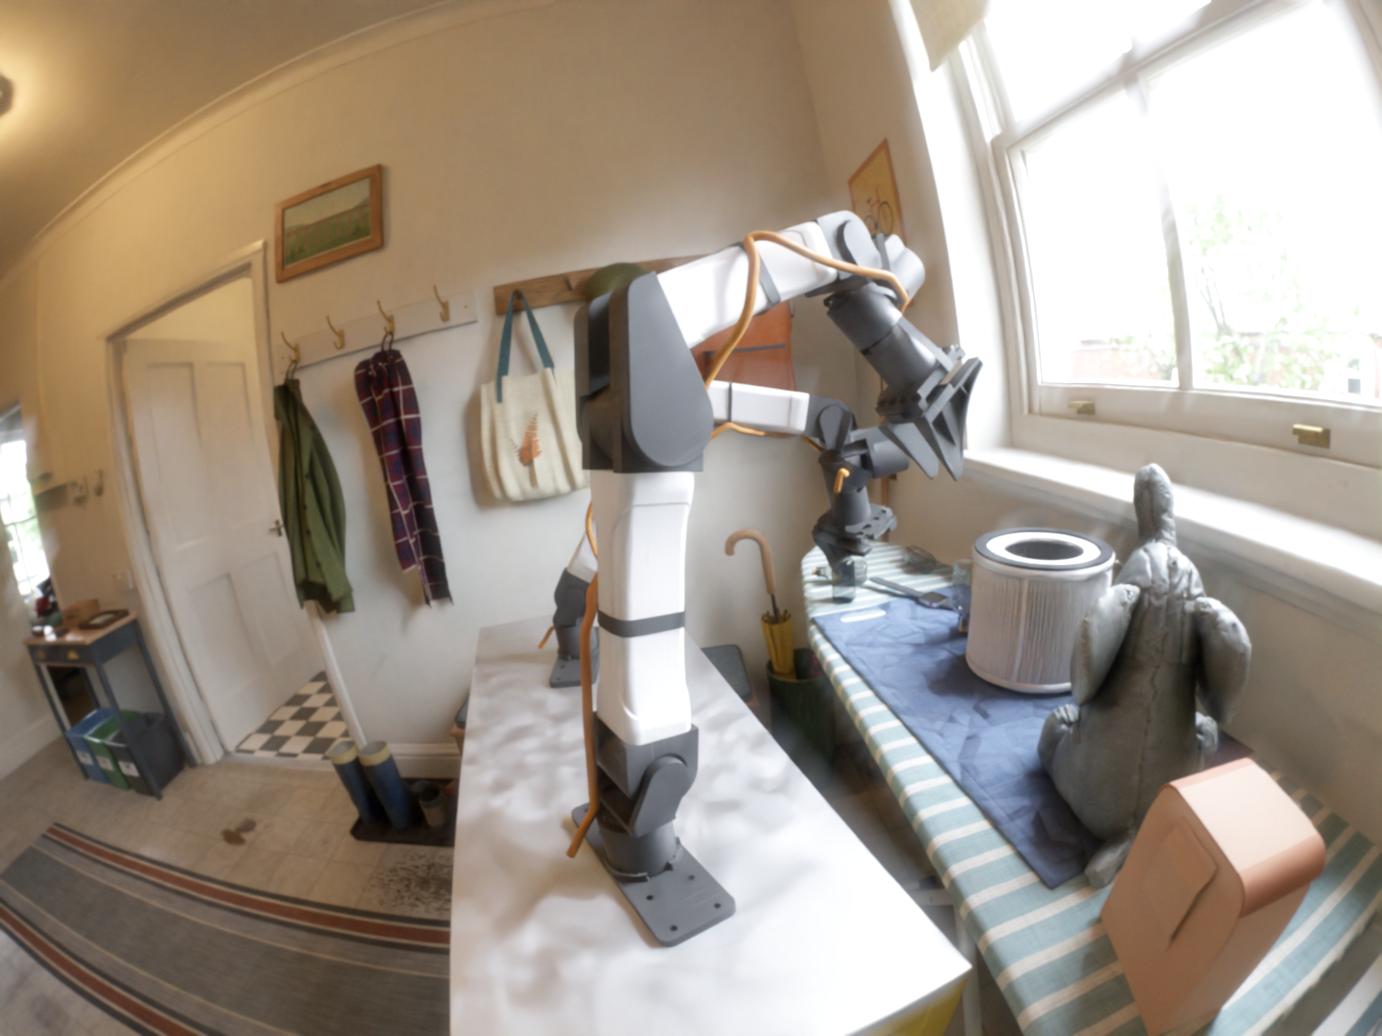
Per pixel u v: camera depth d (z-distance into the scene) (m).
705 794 0.528
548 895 0.402
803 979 0.298
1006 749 0.466
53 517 1.521
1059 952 0.240
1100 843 0.314
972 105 0.830
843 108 1.217
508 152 1.412
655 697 0.393
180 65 0.877
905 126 0.942
